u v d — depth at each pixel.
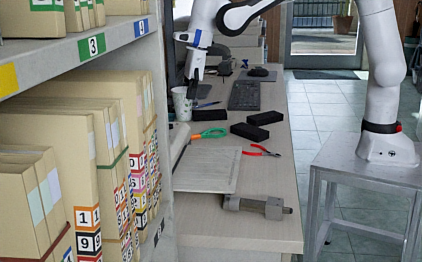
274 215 0.801
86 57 0.361
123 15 0.546
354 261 1.791
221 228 0.784
